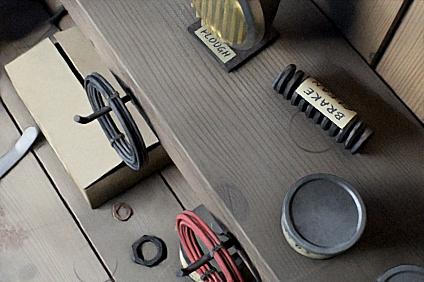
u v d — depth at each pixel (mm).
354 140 656
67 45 1067
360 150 658
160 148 1035
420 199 639
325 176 602
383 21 640
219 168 643
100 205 1083
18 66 1061
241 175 641
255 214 625
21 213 1072
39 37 1212
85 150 1002
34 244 1052
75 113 1023
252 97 678
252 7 583
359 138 630
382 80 699
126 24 708
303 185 599
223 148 653
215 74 687
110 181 1020
